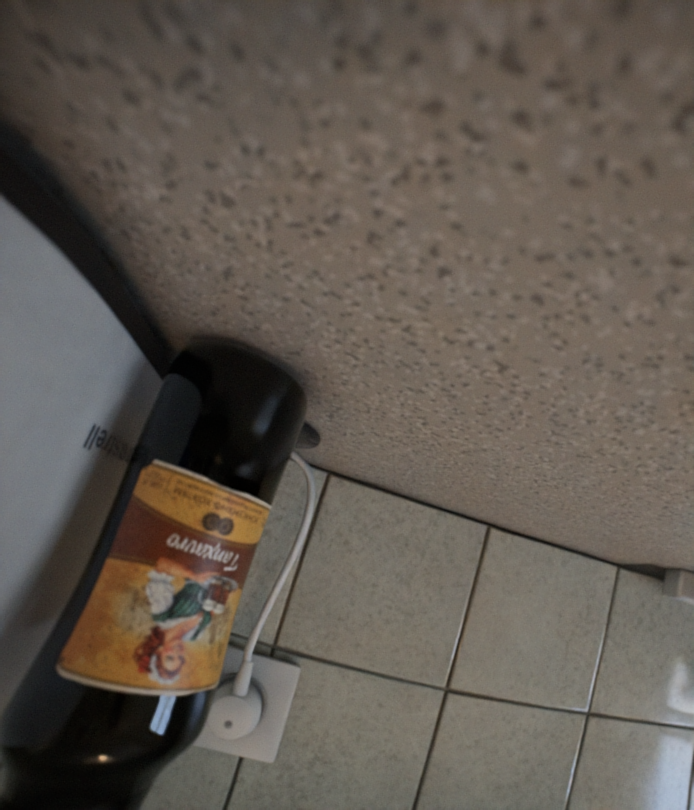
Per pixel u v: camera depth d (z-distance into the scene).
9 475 0.115
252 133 0.077
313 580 0.352
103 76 0.074
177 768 0.292
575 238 0.084
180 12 0.062
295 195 0.091
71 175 0.101
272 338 0.164
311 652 0.339
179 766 0.293
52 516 0.141
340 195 0.089
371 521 0.376
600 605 0.422
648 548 0.335
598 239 0.082
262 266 0.120
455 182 0.079
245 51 0.063
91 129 0.086
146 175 0.094
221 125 0.077
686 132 0.058
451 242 0.095
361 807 0.323
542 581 0.410
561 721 0.386
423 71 0.060
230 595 0.166
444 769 0.348
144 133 0.083
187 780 0.292
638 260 0.084
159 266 0.132
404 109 0.067
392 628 0.362
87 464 0.154
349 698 0.340
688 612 0.452
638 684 0.417
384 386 0.181
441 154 0.073
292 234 0.104
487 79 0.059
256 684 0.312
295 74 0.065
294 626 0.340
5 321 0.098
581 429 0.169
